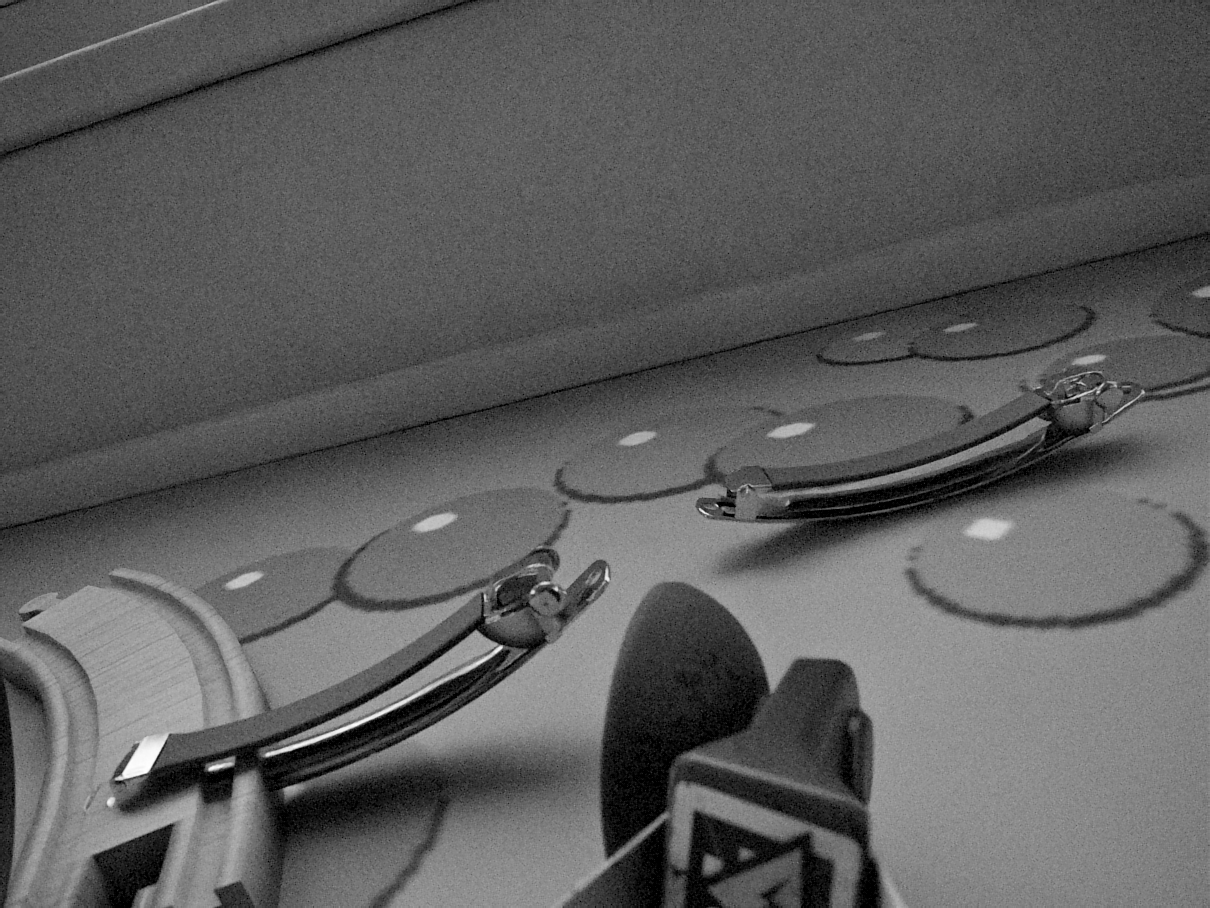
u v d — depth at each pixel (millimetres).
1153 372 227
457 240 375
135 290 389
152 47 340
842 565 183
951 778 125
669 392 315
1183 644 136
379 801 154
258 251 380
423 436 346
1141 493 178
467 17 342
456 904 128
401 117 357
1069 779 119
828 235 367
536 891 126
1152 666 134
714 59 344
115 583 262
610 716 97
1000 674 142
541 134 357
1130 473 186
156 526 333
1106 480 186
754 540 203
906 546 183
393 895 133
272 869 140
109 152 367
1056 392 199
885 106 347
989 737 130
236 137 363
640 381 337
